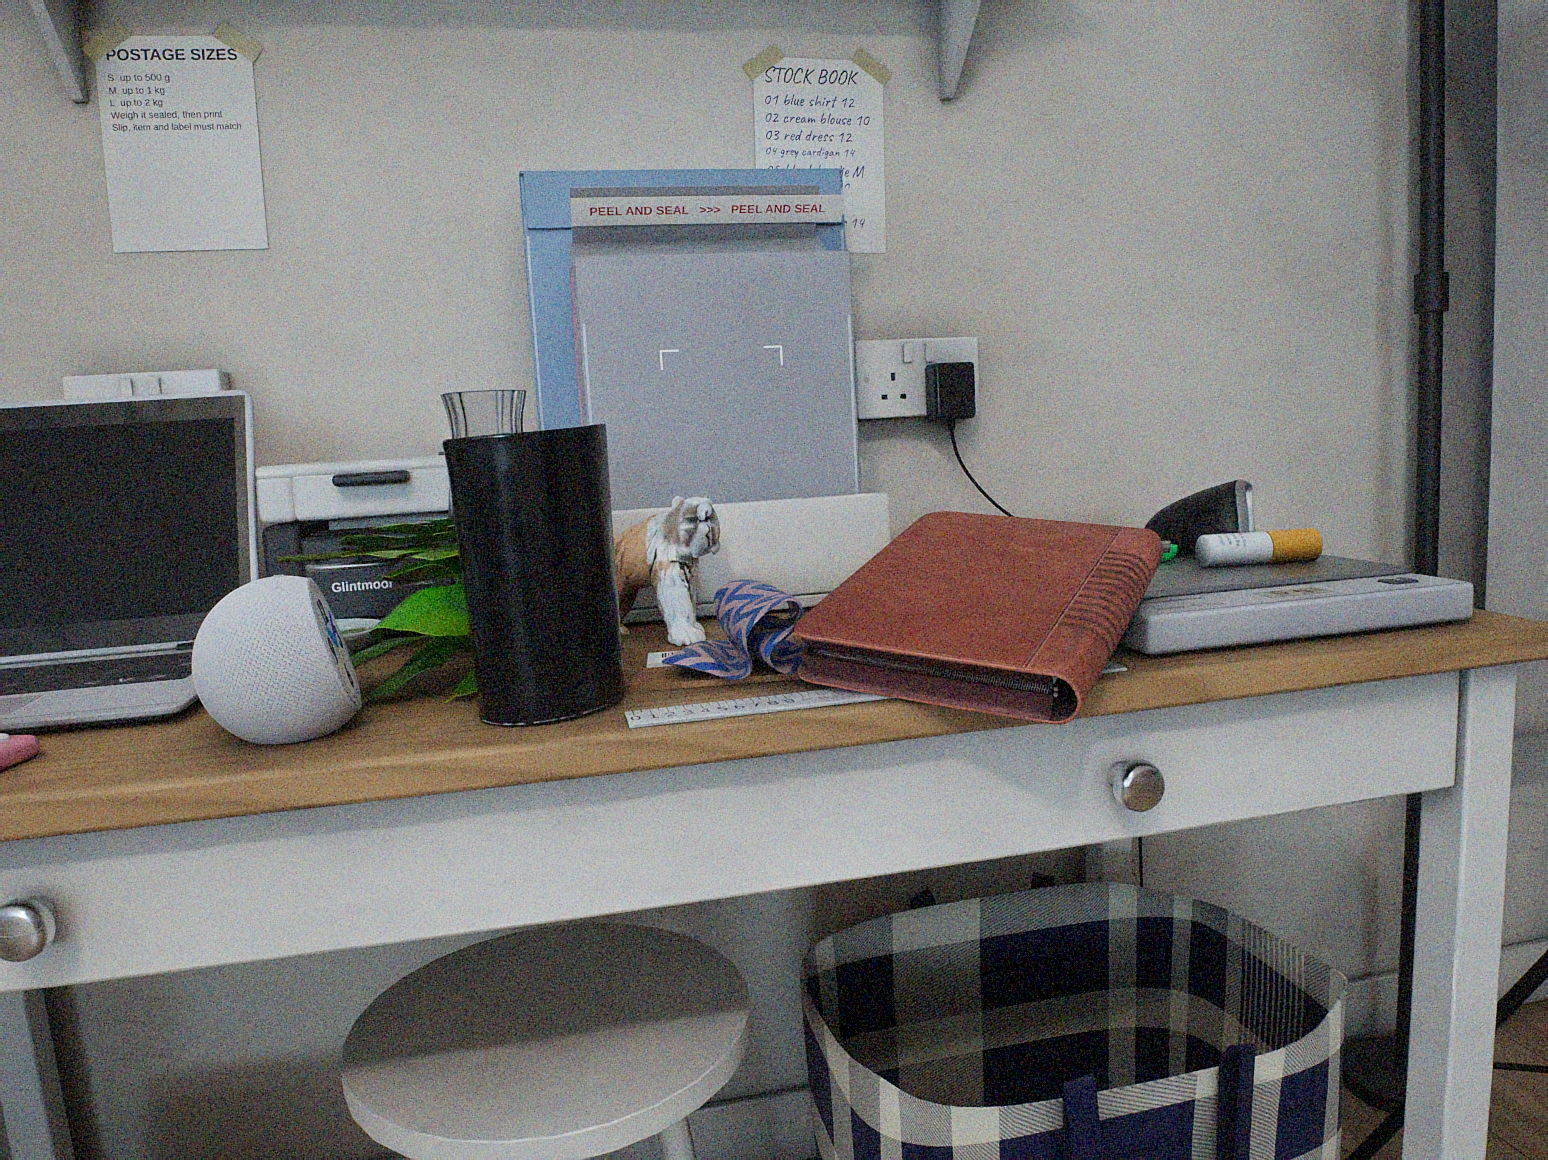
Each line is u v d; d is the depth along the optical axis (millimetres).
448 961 942
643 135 1141
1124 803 659
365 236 1095
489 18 1094
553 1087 748
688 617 813
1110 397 1292
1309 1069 837
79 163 1030
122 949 571
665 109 1142
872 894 1305
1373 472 1385
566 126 1123
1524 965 1528
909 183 1208
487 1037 816
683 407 924
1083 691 571
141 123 1036
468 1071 772
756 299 926
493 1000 871
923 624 639
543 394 1039
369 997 1190
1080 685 570
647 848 626
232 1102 1172
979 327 1246
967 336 1245
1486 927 762
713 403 929
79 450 872
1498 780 748
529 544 597
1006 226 1238
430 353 1122
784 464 949
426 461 902
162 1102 1155
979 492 1271
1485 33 1274
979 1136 774
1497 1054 1426
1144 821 695
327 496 888
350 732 620
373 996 1191
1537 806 1513
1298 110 1300
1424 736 736
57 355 1047
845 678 643
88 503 866
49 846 557
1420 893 790
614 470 918
